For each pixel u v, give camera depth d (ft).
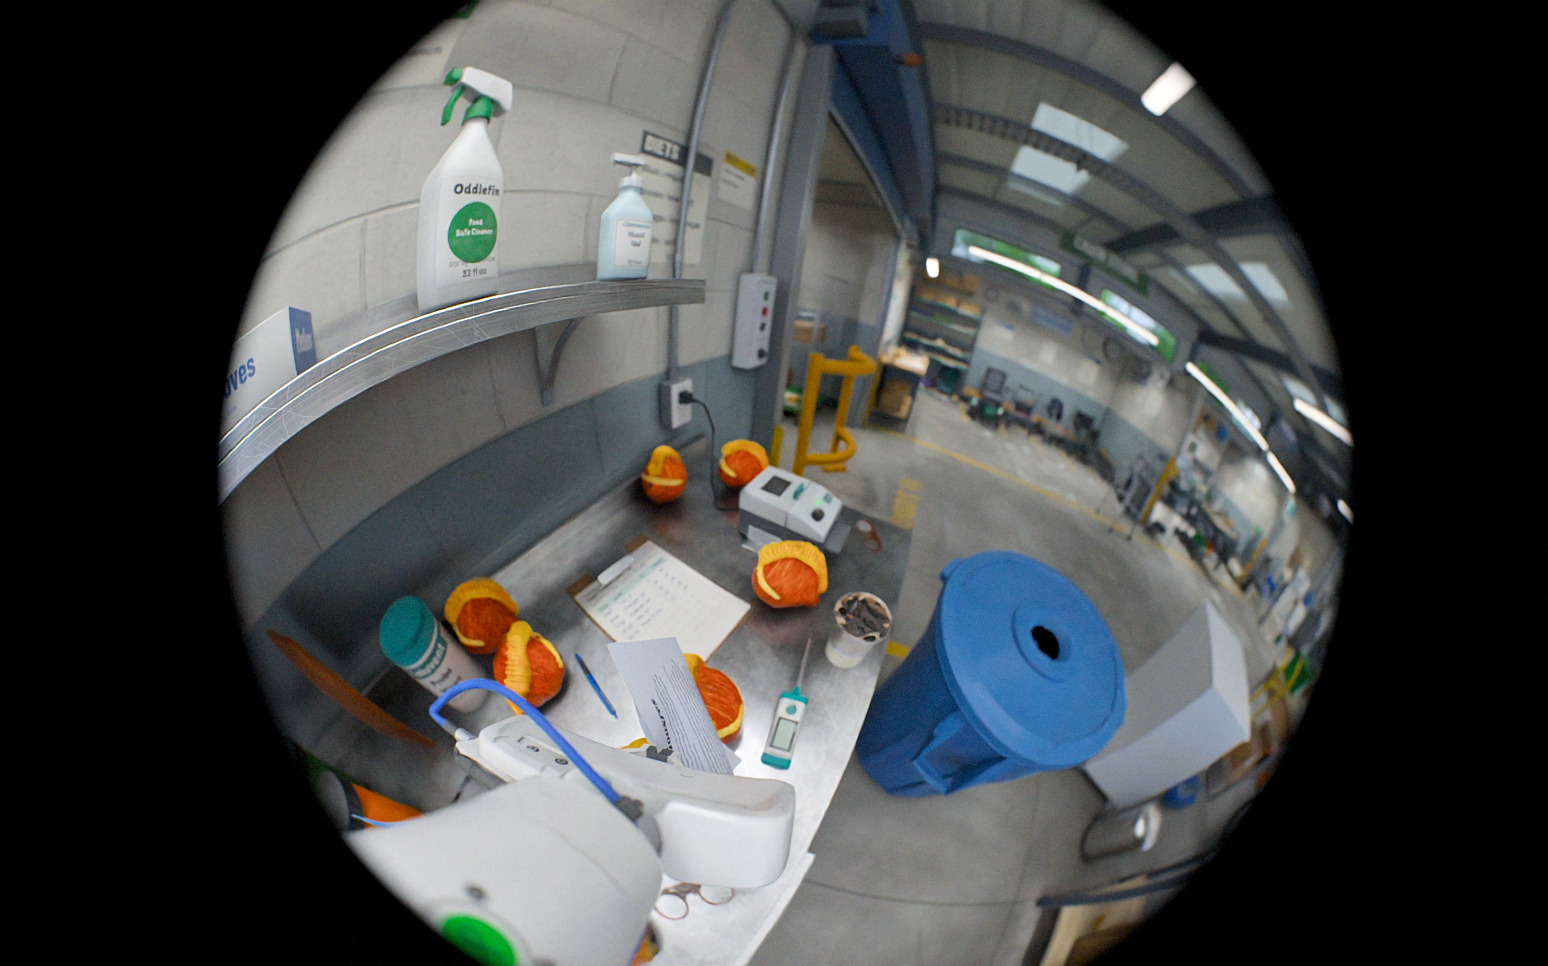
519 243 0.974
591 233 1.326
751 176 2.204
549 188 0.927
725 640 1.686
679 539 2.309
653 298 1.039
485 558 1.384
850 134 2.796
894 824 2.364
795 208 2.764
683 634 1.663
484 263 0.575
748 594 2.002
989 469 11.218
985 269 14.312
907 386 13.622
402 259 0.445
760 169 2.249
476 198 0.407
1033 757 1.138
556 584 1.737
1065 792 2.110
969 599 2.311
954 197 13.473
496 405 1.257
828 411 13.360
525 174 0.757
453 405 1.007
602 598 1.735
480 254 0.541
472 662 0.974
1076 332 13.630
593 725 1.107
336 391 0.180
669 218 1.759
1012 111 3.985
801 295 11.904
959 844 1.943
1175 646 2.167
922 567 6.464
